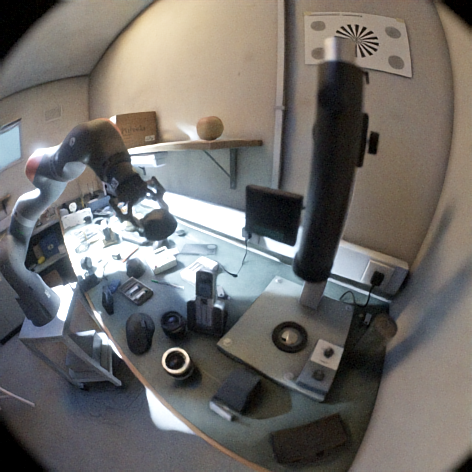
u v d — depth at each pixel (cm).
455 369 10.7
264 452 20.8
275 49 37.5
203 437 23.0
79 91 106.7
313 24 26.9
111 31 50.7
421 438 7.5
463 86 11.5
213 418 27.1
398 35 16.5
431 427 7.5
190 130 69.7
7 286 68.7
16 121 56.2
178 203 87.5
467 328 12.3
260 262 73.5
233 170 66.7
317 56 33.2
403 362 26.6
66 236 86.2
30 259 116.8
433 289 27.4
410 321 32.8
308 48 32.8
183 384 33.3
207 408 29.0
